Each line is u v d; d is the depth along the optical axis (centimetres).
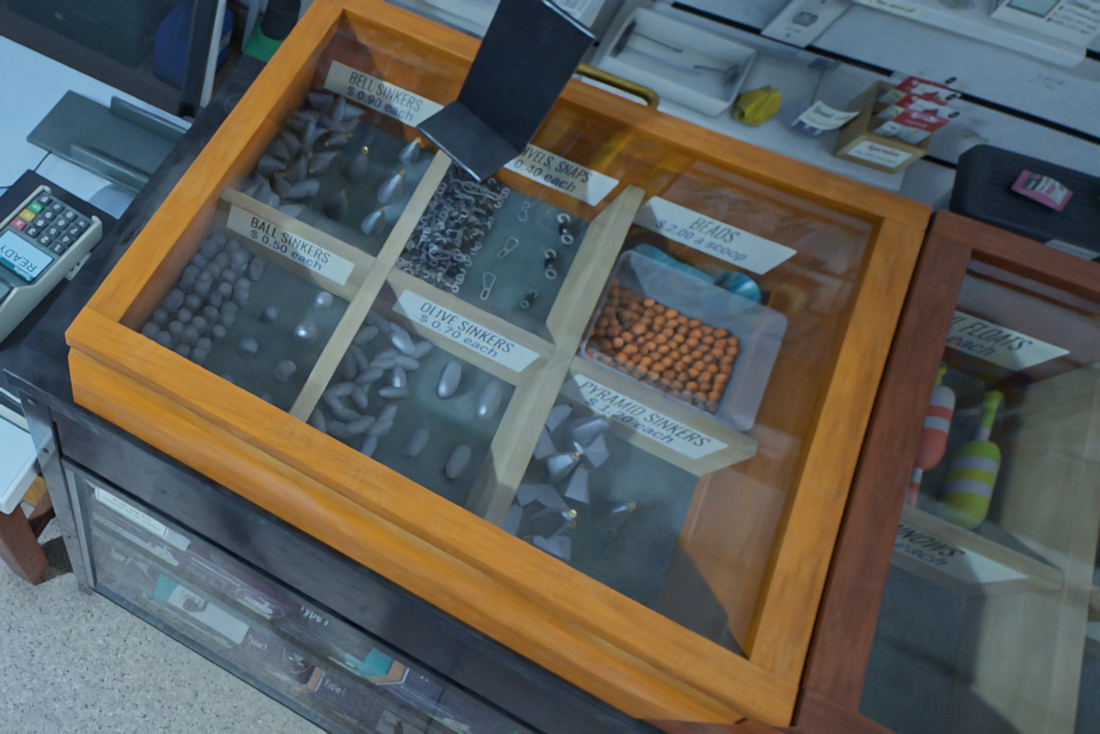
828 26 129.8
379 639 54.5
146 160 80.5
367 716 111.2
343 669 85.2
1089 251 114.9
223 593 88.2
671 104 130.5
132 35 99.6
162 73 102.1
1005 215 116.5
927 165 139.5
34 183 70.1
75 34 104.7
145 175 79.7
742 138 128.2
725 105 126.6
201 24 91.6
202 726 131.3
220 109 54.6
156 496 54.5
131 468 51.8
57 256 64.1
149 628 137.5
